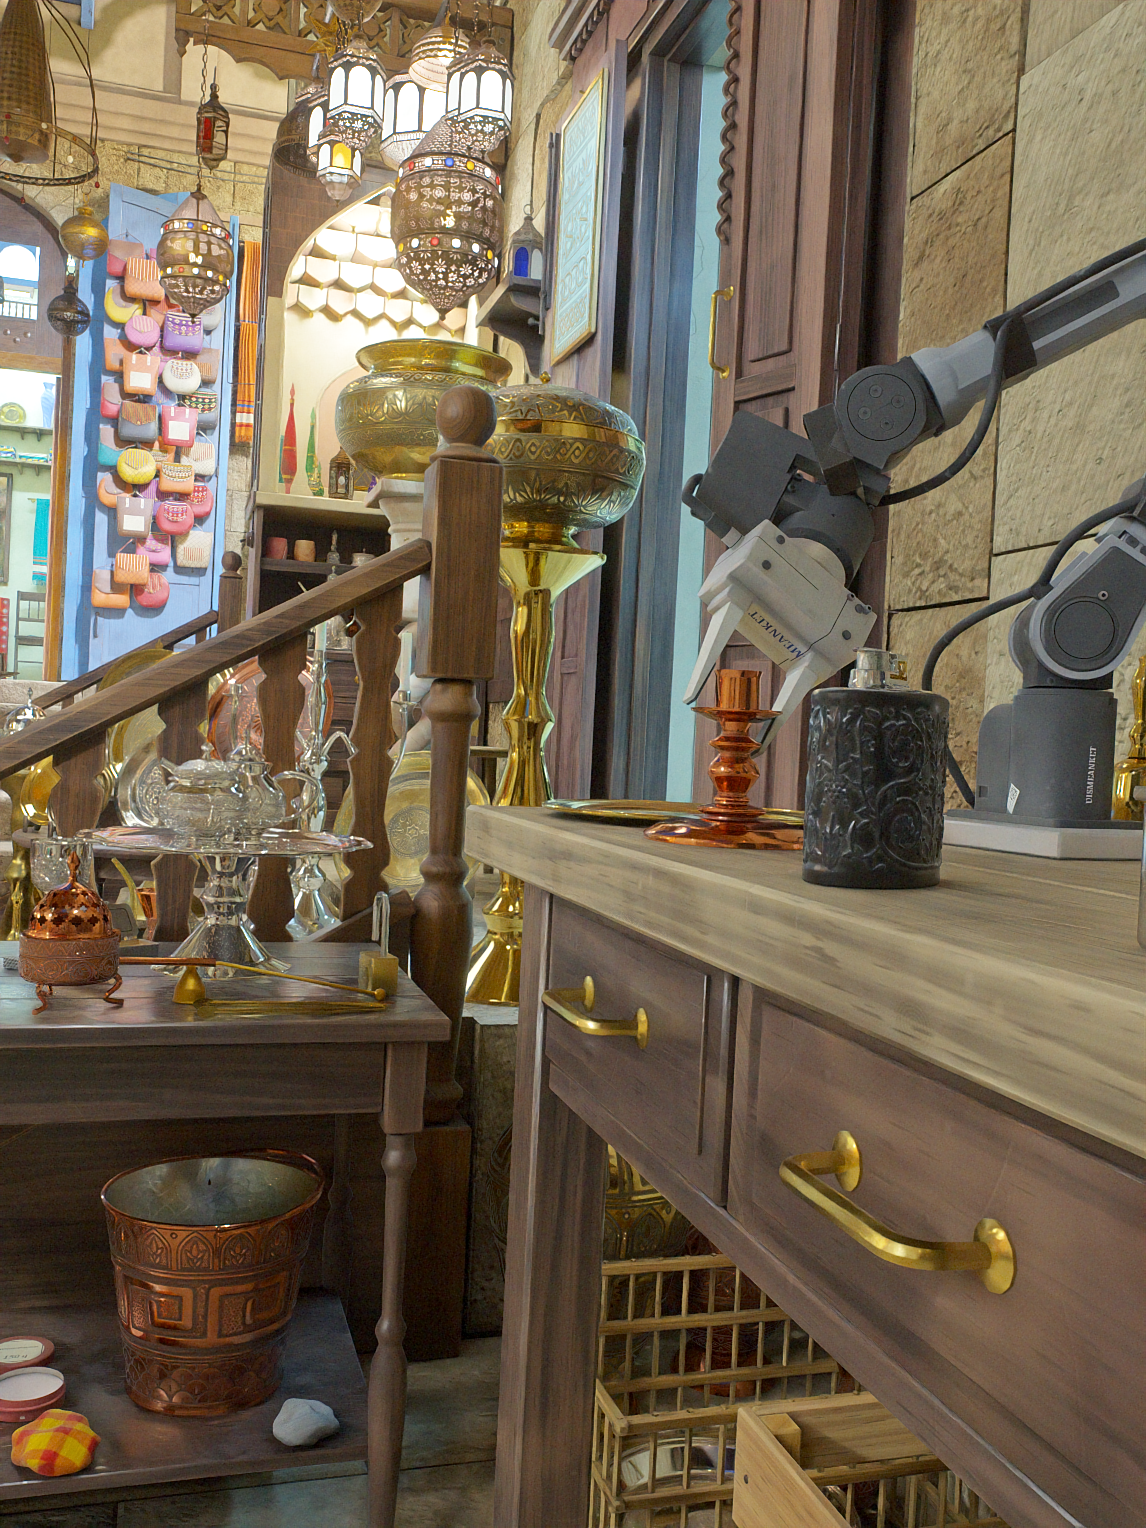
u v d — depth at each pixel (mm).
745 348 2199
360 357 3557
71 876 1356
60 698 4645
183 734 1864
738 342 2201
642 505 3253
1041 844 782
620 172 3245
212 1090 1348
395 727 3625
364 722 1936
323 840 1703
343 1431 1441
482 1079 2039
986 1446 460
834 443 857
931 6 1776
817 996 486
